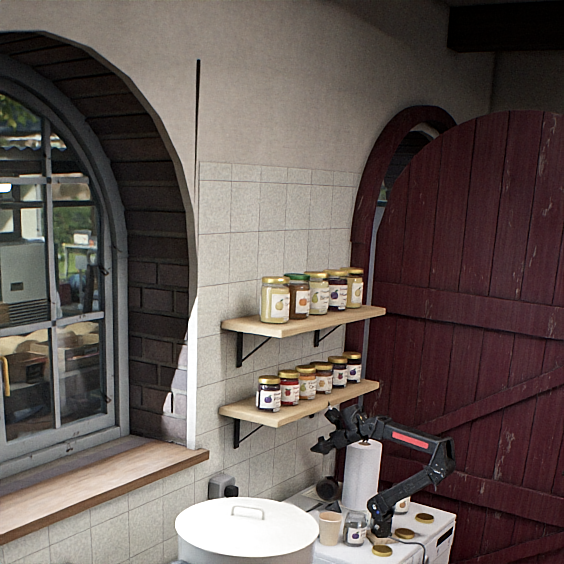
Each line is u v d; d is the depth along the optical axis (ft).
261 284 7.999
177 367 7.723
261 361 8.398
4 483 7.057
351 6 7.849
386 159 8.956
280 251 8.099
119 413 8.194
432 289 8.993
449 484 9.727
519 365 8.744
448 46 9.829
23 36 5.253
